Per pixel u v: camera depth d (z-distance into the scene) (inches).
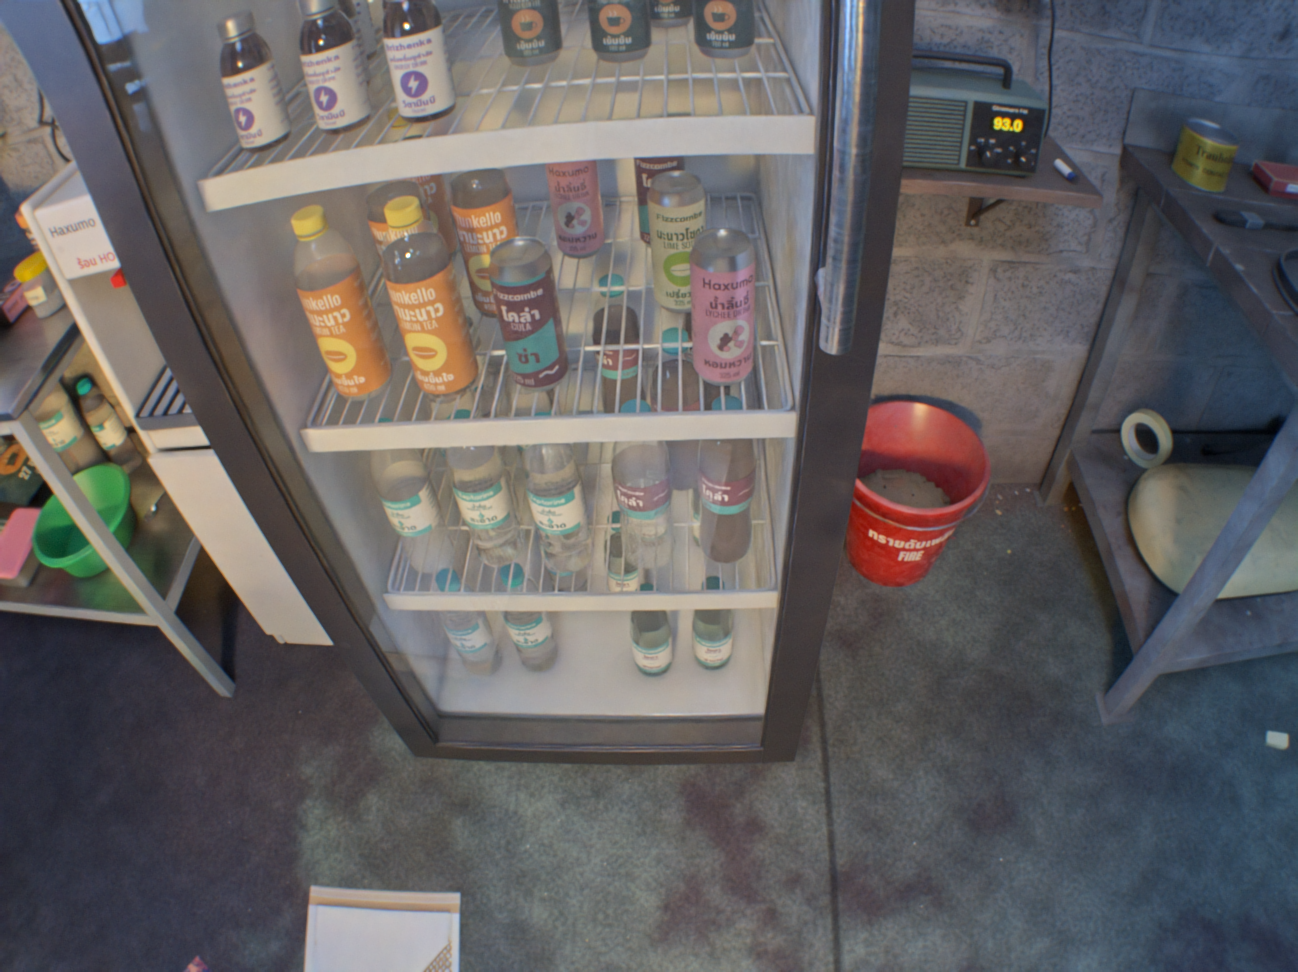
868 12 13.29
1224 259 31.25
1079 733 47.82
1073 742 47.45
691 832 46.51
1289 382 28.71
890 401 55.28
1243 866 38.84
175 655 56.91
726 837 46.11
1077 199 34.75
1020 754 47.52
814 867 44.27
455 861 45.86
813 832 45.81
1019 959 38.17
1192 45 34.21
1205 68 35.05
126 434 54.01
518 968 41.07
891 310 51.16
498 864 45.69
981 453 51.77
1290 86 35.09
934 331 52.22
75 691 54.48
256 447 26.46
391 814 48.09
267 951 41.19
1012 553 58.50
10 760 49.77
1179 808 42.56
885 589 57.40
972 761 47.70
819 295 20.19
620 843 46.32
